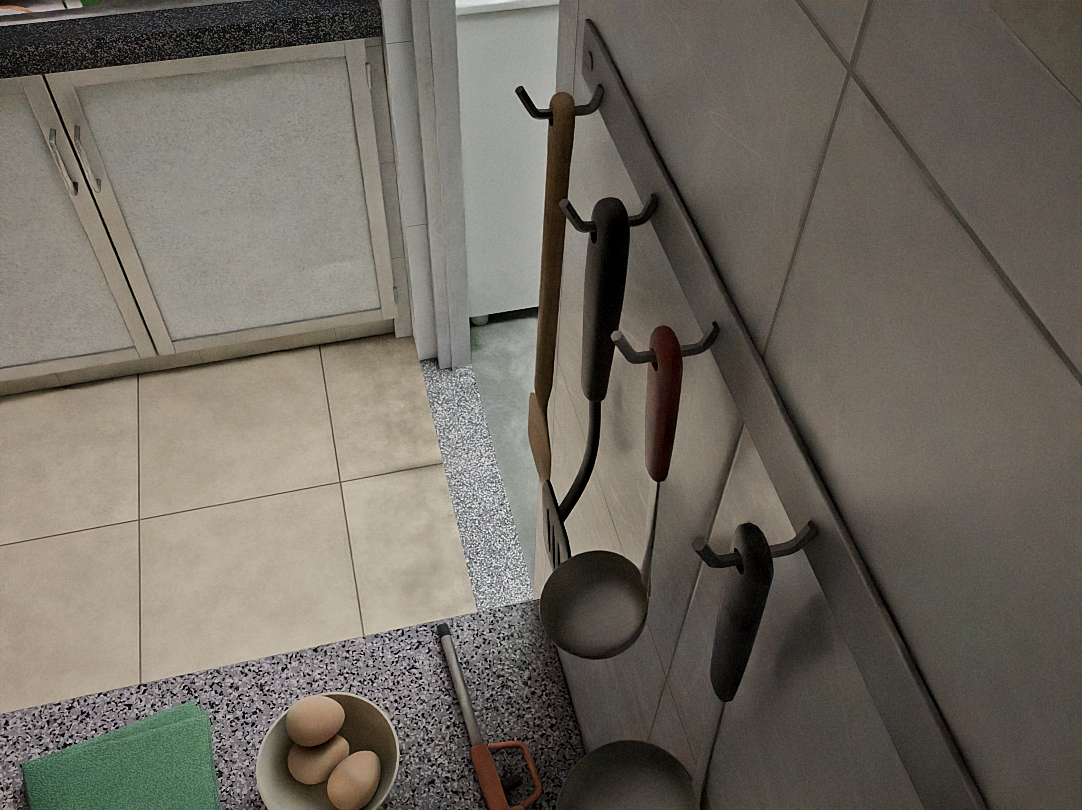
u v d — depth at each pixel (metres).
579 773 0.582
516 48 1.820
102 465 2.110
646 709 0.652
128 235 1.922
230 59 1.699
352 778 0.849
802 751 0.396
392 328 2.350
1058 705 0.233
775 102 0.320
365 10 1.668
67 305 2.023
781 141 0.321
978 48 0.220
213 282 2.069
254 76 1.740
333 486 2.093
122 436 2.157
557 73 0.587
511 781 0.886
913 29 0.242
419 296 2.153
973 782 0.271
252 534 2.018
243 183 1.902
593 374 0.509
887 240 0.270
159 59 1.646
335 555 1.993
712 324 0.391
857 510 0.314
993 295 0.230
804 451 0.337
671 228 0.424
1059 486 0.219
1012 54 0.210
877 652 0.307
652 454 0.441
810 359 0.328
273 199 1.947
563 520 0.620
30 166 1.768
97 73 1.661
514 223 2.143
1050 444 0.220
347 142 1.888
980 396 0.241
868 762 0.338
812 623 0.364
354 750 0.902
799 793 0.407
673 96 0.408
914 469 0.277
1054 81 0.199
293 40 1.677
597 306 0.468
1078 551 0.217
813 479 0.331
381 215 2.033
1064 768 0.235
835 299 0.304
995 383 0.235
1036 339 0.218
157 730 0.904
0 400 2.208
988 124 0.221
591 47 0.493
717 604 0.468
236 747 0.914
